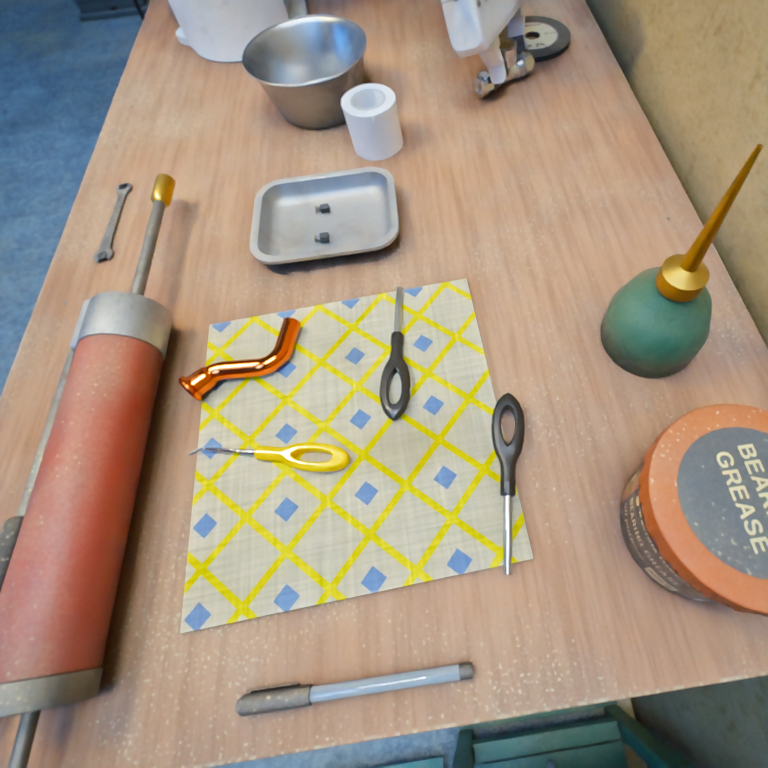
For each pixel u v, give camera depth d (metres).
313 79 0.566
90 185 0.498
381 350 0.379
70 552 0.268
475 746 0.827
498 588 0.294
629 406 0.348
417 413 0.351
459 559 0.301
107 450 0.302
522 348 0.377
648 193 0.453
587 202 0.451
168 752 0.262
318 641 0.285
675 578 0.252
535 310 0.394
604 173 0.469
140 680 0.279
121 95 0.576
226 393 0.367
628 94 0.528
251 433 0.349
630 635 0.279
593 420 0.344
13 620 0.247
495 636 0.282
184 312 0.410
